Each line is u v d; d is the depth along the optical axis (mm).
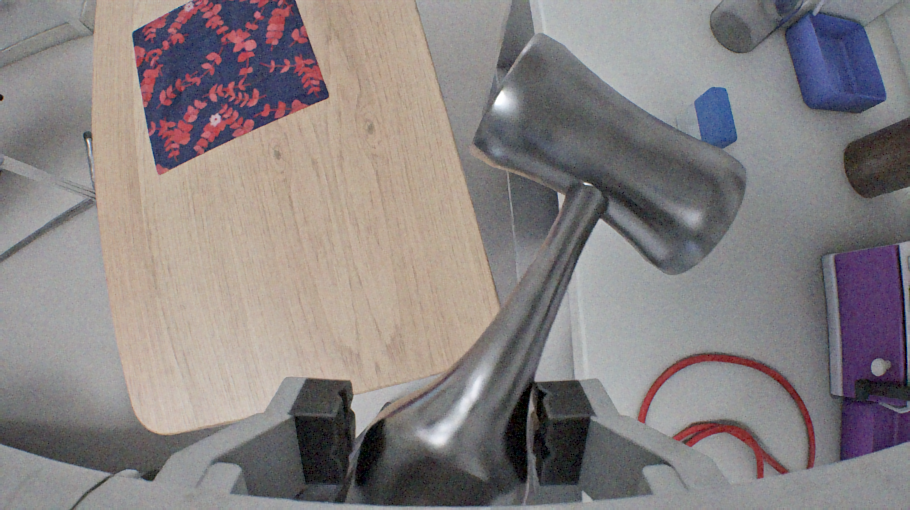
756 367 401
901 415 397
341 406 90
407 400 93
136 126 442
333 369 432
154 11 455
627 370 401
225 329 429
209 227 437
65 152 1266
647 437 78
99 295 1235
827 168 432
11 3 989
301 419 85
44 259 1231
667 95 427
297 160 448
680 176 104
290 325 433
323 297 437
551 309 103
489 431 86
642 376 401
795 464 401
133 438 1202
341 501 570
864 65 416
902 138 343
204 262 434
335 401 90
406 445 82
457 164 455
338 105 455
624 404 398
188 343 426
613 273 408
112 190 434
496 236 1313
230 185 442
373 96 457
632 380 400
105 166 436
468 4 1377
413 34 466
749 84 435
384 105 457
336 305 437
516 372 95
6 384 1181
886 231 431
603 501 55
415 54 464
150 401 418
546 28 427
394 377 434
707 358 398
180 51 451
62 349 1210
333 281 439
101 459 1187
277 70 454
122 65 447
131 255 430
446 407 88
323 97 454
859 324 367
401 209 449
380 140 454
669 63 431
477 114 1343
